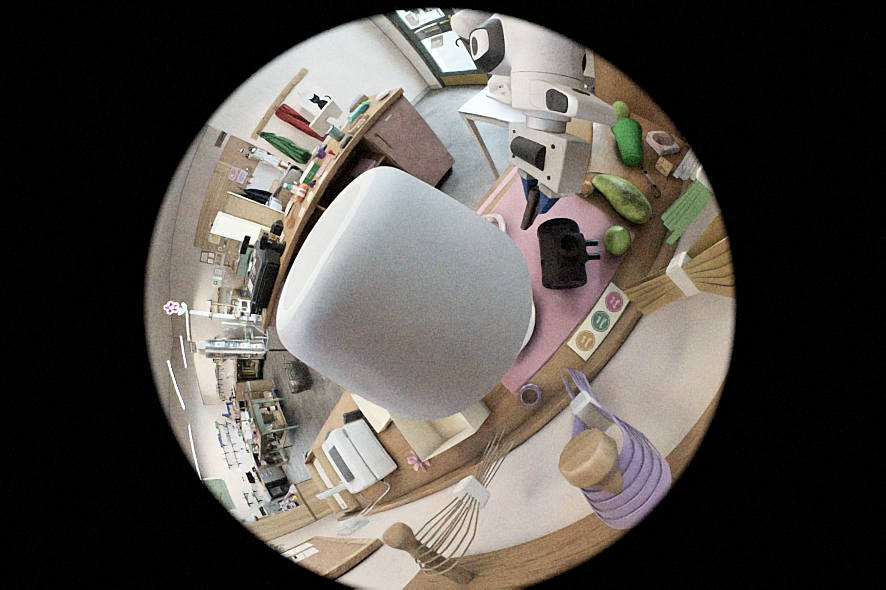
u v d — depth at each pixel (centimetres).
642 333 18.6
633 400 12.1
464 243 9.4
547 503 10.3
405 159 121.1
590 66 55.0
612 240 25.3
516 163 24.2
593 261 31.2
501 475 22.7
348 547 18.0
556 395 31.0
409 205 7.9
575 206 33.3
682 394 6.4
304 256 11.3
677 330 11.0
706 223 9.6
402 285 7.6
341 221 8.1
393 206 7.4
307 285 7.0
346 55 104.0
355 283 6.9
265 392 295.2
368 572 9.5
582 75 8.2
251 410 217.6
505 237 13.6
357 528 31.6
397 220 7.4
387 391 9.9
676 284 8.1
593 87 65.7
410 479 44.7
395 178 8.2
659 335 14.1
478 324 9.7
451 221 9.3
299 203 111.6
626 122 19.8
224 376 351.5
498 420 36.6
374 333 7.7
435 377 9.7
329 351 7.8
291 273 12.8
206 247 334.3
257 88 73.6
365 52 111.9
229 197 183.1
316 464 70.7
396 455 48.0
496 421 36.8
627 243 23.7
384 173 8.4
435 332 8.7
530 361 35.4
